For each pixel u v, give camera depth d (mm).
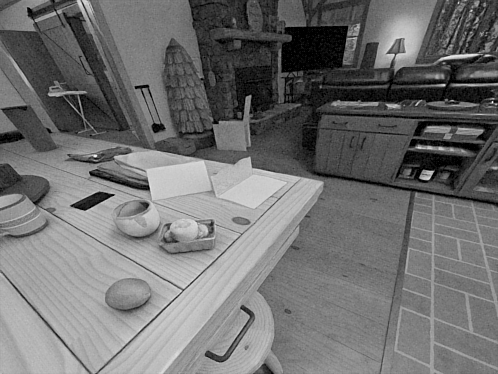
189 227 418
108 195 714
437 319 960
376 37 5013
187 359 360
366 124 1668
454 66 4208
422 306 1013
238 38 2981
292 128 3824
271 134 3586
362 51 5286
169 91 2761
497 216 1516
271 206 613
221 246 485
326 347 894
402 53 4958
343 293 1093
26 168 992
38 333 345
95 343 326
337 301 1059
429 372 804
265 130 3755
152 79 2789
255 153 2874
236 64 3371
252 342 565
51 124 2117
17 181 781
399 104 1706
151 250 488
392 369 818
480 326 925
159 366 296
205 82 3485
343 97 2111
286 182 717
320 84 2139
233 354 544
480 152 1446
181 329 336
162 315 357
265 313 628
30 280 437
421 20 4518
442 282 1111
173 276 423
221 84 3340
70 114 4632
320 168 2099
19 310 381
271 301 1081
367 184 2003
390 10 4650
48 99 4281
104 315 364
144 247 498
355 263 1247
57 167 978
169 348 314
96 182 820
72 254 493
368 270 1201
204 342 392
